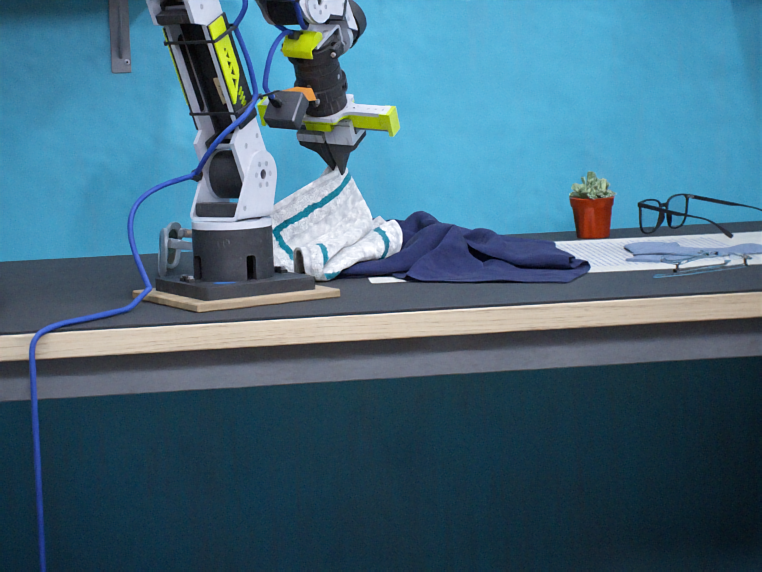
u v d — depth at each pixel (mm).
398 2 3065
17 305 2496
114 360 2324
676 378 3139
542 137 3098
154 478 3062
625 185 3115
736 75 3125
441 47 3075
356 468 3094
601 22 3099
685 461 3147
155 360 2329
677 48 3113
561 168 3104
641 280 2478
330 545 3095
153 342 2289
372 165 3073
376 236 2668
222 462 3072
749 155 3133
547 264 2599
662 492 3146
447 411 3104
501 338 2369
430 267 2572
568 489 3130
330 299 2427
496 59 3085
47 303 2503
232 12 3040
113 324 2293
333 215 2709
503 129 3091
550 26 3091
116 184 3035
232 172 2457
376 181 3075
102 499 3056
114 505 3058
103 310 2416
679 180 3124
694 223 3130
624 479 3138
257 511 3081
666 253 2686
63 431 3045
